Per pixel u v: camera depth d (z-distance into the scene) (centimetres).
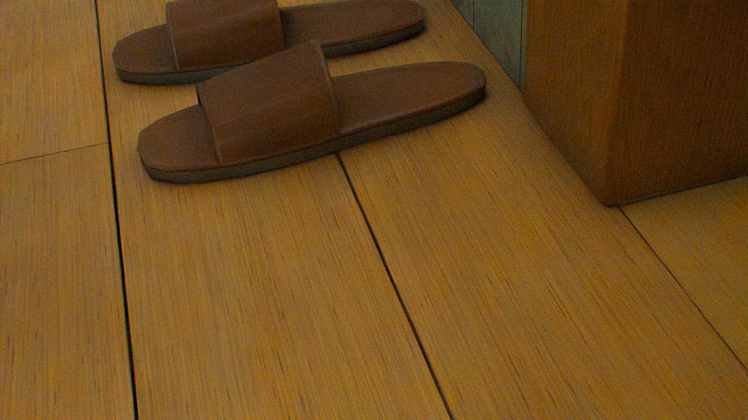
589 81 60.1
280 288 58.9
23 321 58.0
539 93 69.0
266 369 53.7
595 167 62.2
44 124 75.6
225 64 78.2
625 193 62.2
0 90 80.2
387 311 56.7
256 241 62.6
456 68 75.0
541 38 66.4
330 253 61.2
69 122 75.5
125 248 62.9
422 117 71.1
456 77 74.0
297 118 67.1
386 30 80.7
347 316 56.6
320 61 67.8
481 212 63.4
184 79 78.6
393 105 71.5
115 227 64.7
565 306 56.0
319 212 64.5
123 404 52.4
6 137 74.4
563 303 56.2
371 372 53.0
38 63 83.5
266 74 68.0
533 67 69.1
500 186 65.4
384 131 70.5
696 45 56.5
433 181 66.4
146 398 52.6
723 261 58.1
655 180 62.3
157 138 70.0
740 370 51.4
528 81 70.7
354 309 57.0
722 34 56.5
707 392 50.4
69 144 73.1
